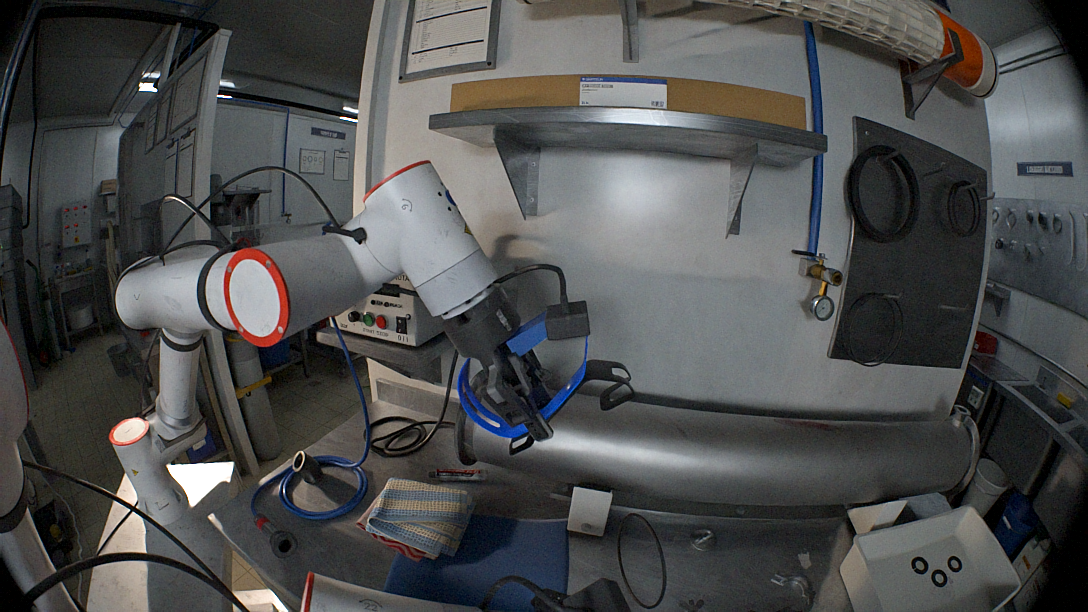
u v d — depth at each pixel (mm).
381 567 421
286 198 2760
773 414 638
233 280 232
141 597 205
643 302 679
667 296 663
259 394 1535
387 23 706
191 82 1026
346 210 3541
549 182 684
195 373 519
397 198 313
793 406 621
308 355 3030
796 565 388
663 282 660
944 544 255
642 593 401
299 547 414
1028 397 521
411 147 755
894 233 460
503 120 486
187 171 1104
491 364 359
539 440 385
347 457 666
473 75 679
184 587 296
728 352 647
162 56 1669
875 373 546
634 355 705
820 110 471
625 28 567
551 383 772
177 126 1103
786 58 488
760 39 495
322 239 305
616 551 487
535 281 735
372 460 671
